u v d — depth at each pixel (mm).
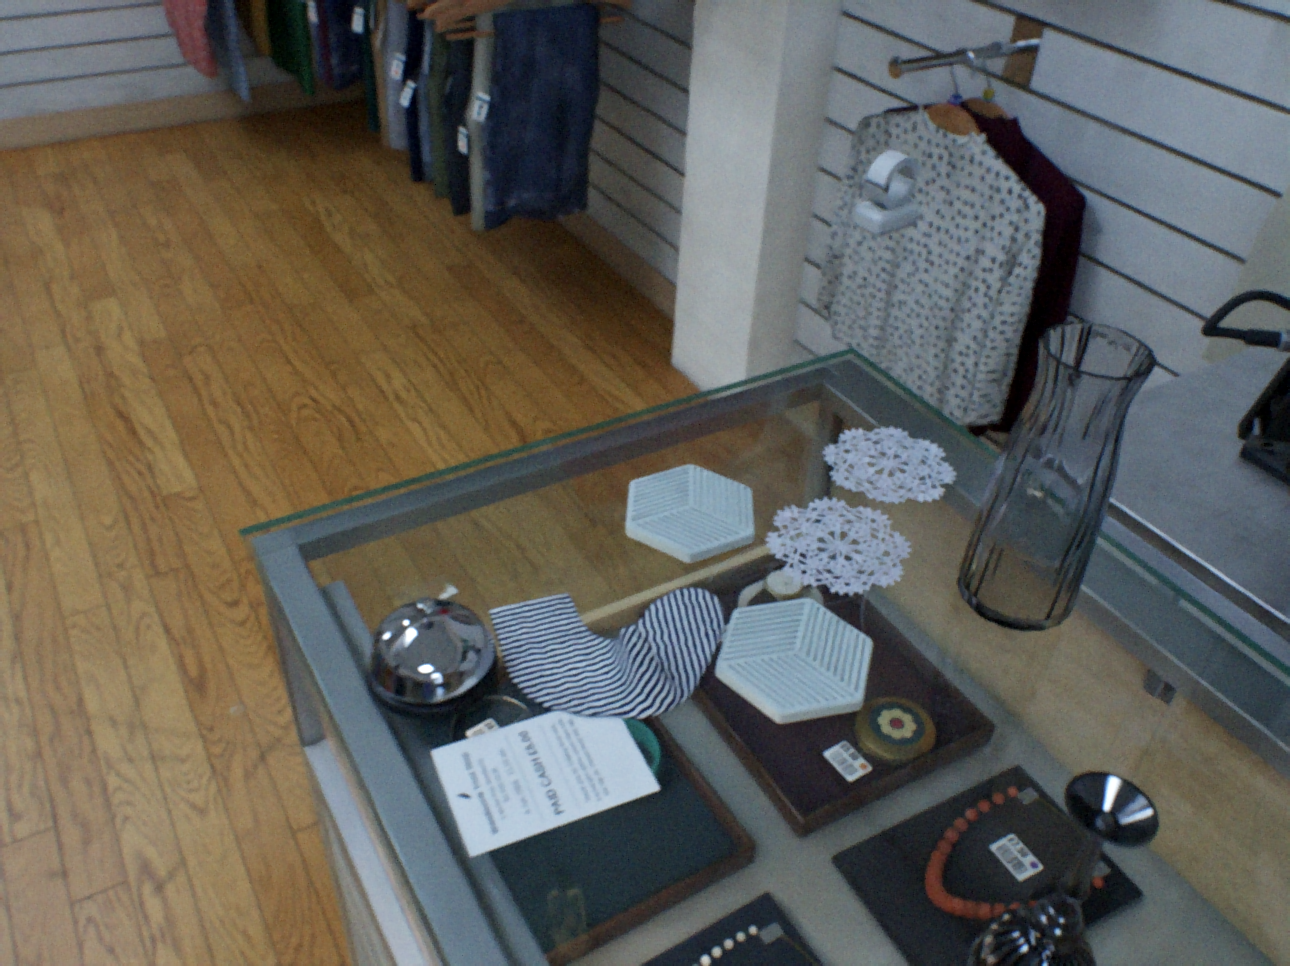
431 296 2981
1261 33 1403
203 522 2213
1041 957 504
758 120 2163
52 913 1545
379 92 2865
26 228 3198
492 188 2428
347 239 3228
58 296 2898
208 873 1604
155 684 1878
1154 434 988
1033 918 503
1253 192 1471
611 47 2833
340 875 1026
